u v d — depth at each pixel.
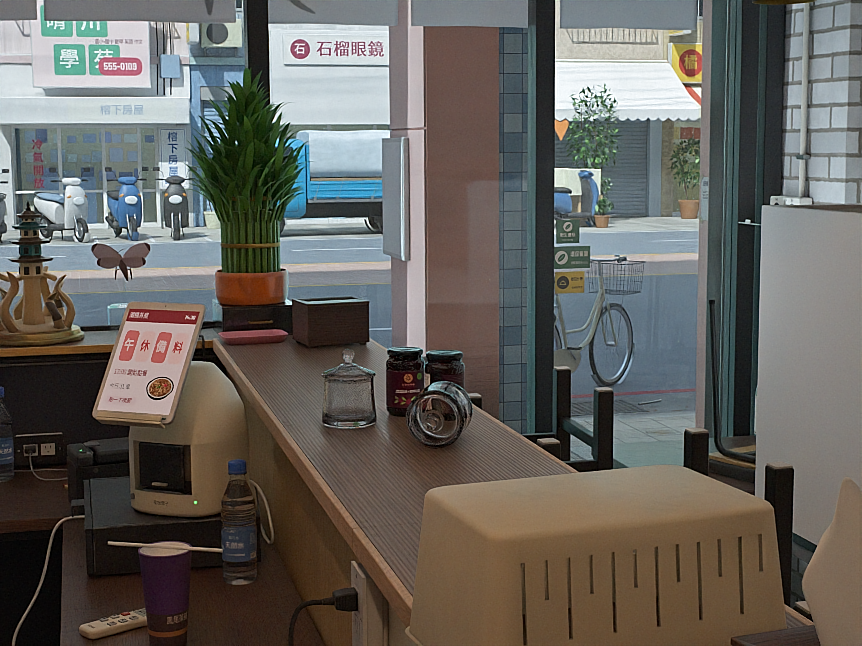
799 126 4.184
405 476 2.106
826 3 4.008
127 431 3.637
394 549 1.727
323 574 2.303
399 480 2.081
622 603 1.276
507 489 1.400
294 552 2.616
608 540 1.269
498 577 1.237
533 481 1.432
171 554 2.292
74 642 2.308
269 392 2.829
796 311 2.904
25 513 3.122
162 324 2.666
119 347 2.671
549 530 1.253
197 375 2.712
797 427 2.918
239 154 3.613
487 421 2.519
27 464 3.548
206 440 2.677
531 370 4.201
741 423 4.363
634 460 3.821
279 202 3.685
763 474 3.075
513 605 1.237
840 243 2.724
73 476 3.112
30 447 3.524
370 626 1.804
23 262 3.595
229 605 2.488
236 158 3.659
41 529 3.085
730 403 4.370
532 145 4.110
